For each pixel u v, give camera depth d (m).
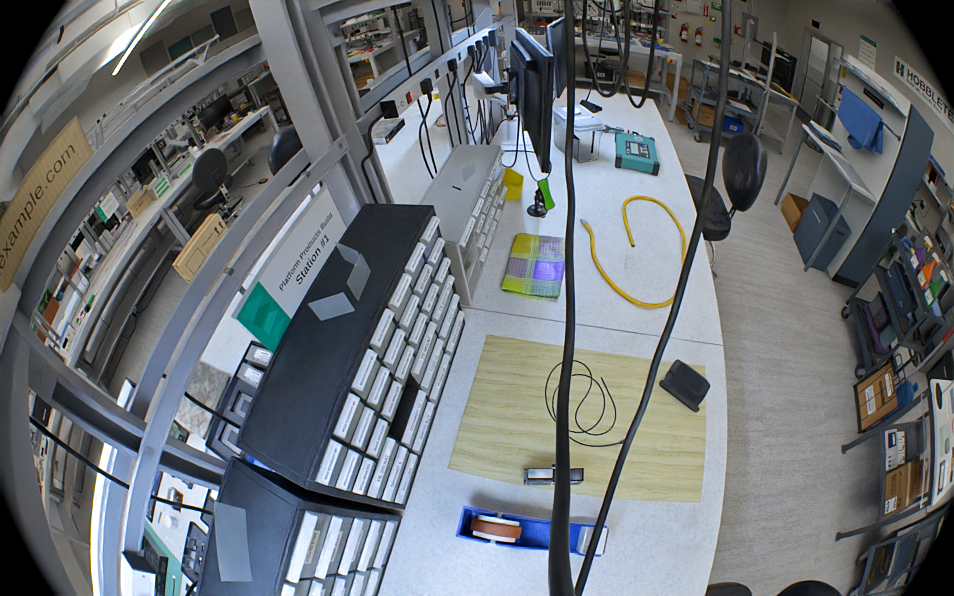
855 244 1.348
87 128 1.887
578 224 1.114
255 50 0.364
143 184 3.687
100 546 0.120
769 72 2.077
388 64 4.294
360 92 0.709
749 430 1.312
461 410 0.799
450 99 1.049
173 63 1.760
